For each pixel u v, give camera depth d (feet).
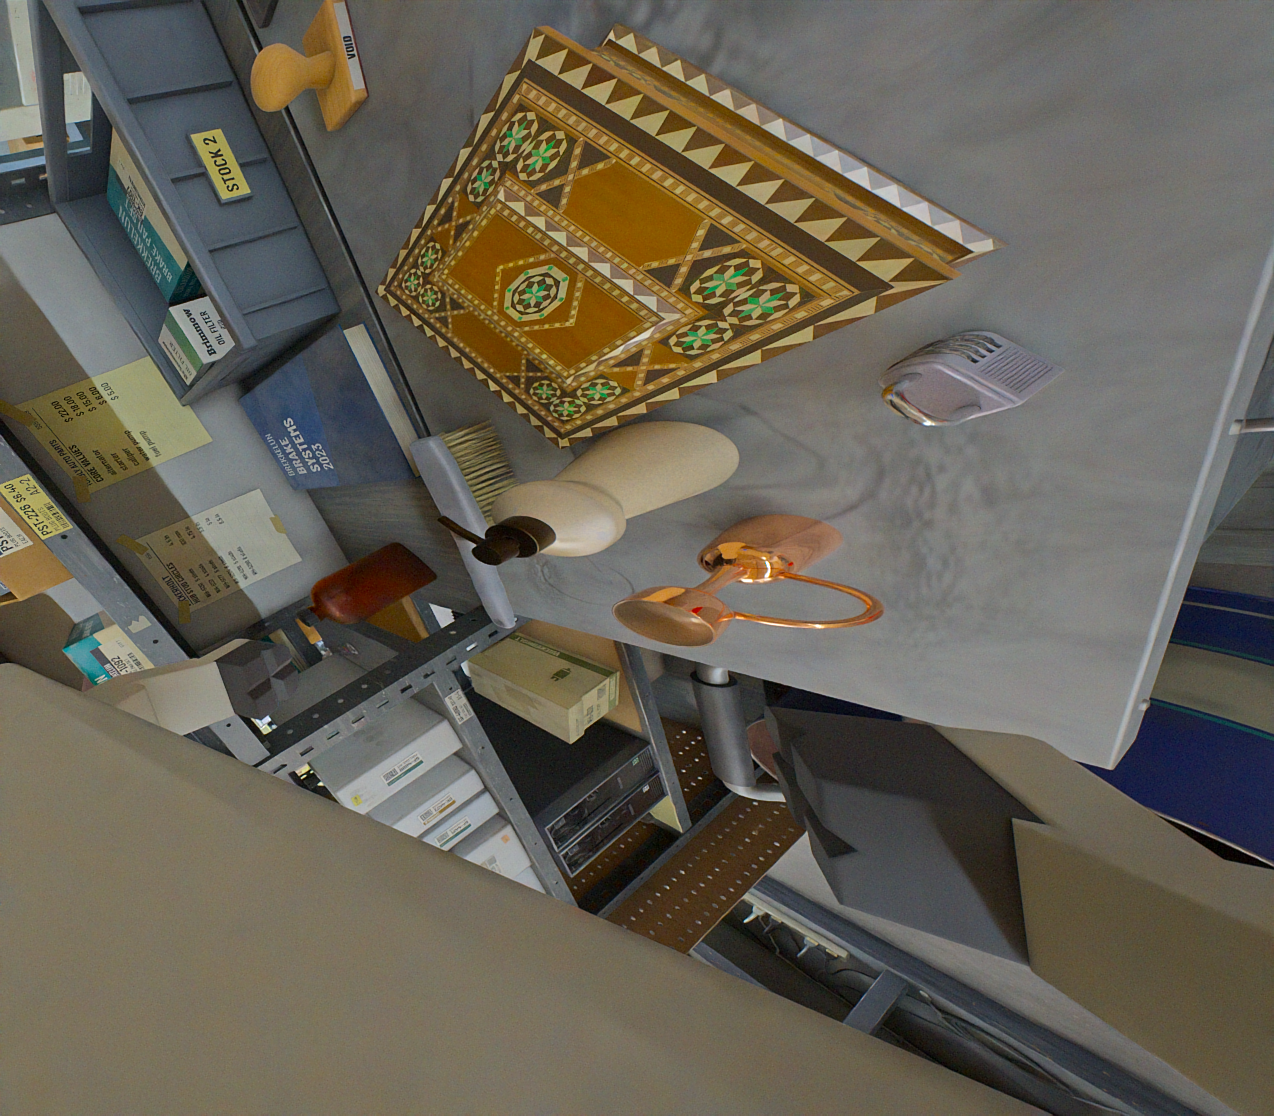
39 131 4.875
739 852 2.421
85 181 1.558
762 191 0.471
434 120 0.813
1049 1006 3.518
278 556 2.371
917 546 0.674
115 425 1.959
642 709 2.120
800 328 0.511
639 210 0.545
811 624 0.615
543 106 0.557
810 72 0.498
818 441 0.686
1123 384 0.473
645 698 2.103
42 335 1.803
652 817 2.572
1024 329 0.496
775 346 0.537
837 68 0.485
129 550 2.096
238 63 1.051
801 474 0.726
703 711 1.431
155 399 1.998
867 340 0.587
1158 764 1.438
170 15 1.002
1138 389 0.468
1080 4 0.382
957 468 0.596
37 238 1.734
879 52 0.462
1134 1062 3.284
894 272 0.440
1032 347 0.499
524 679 2.182
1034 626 0.633
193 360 1.593
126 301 1.762
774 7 0.490
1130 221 0.421
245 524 2.271
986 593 0.649
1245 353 0.419
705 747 3.002
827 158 0.514
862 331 0.585
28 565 1.056
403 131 0.865
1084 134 0.412
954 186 0.476
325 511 2.326
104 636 1.256
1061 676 0.643
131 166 1.350
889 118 0.480
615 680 2.081
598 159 0.547
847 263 0.457
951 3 0.421
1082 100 0.404
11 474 0.989
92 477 1.972
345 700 1.515
